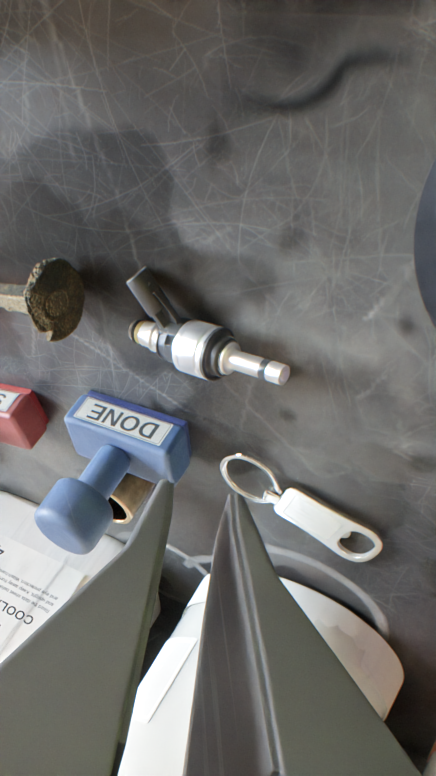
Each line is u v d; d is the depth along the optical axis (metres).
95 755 0.074
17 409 0.349
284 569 0.368
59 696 0.080
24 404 0.350
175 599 0.513
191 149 0.177
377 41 0.128
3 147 0.214
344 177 0.159
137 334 0.250
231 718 0.098
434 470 0.232
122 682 0.083
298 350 0.222
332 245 0.179
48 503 0.294
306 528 0.310
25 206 0.233
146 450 0.297
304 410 0.247
